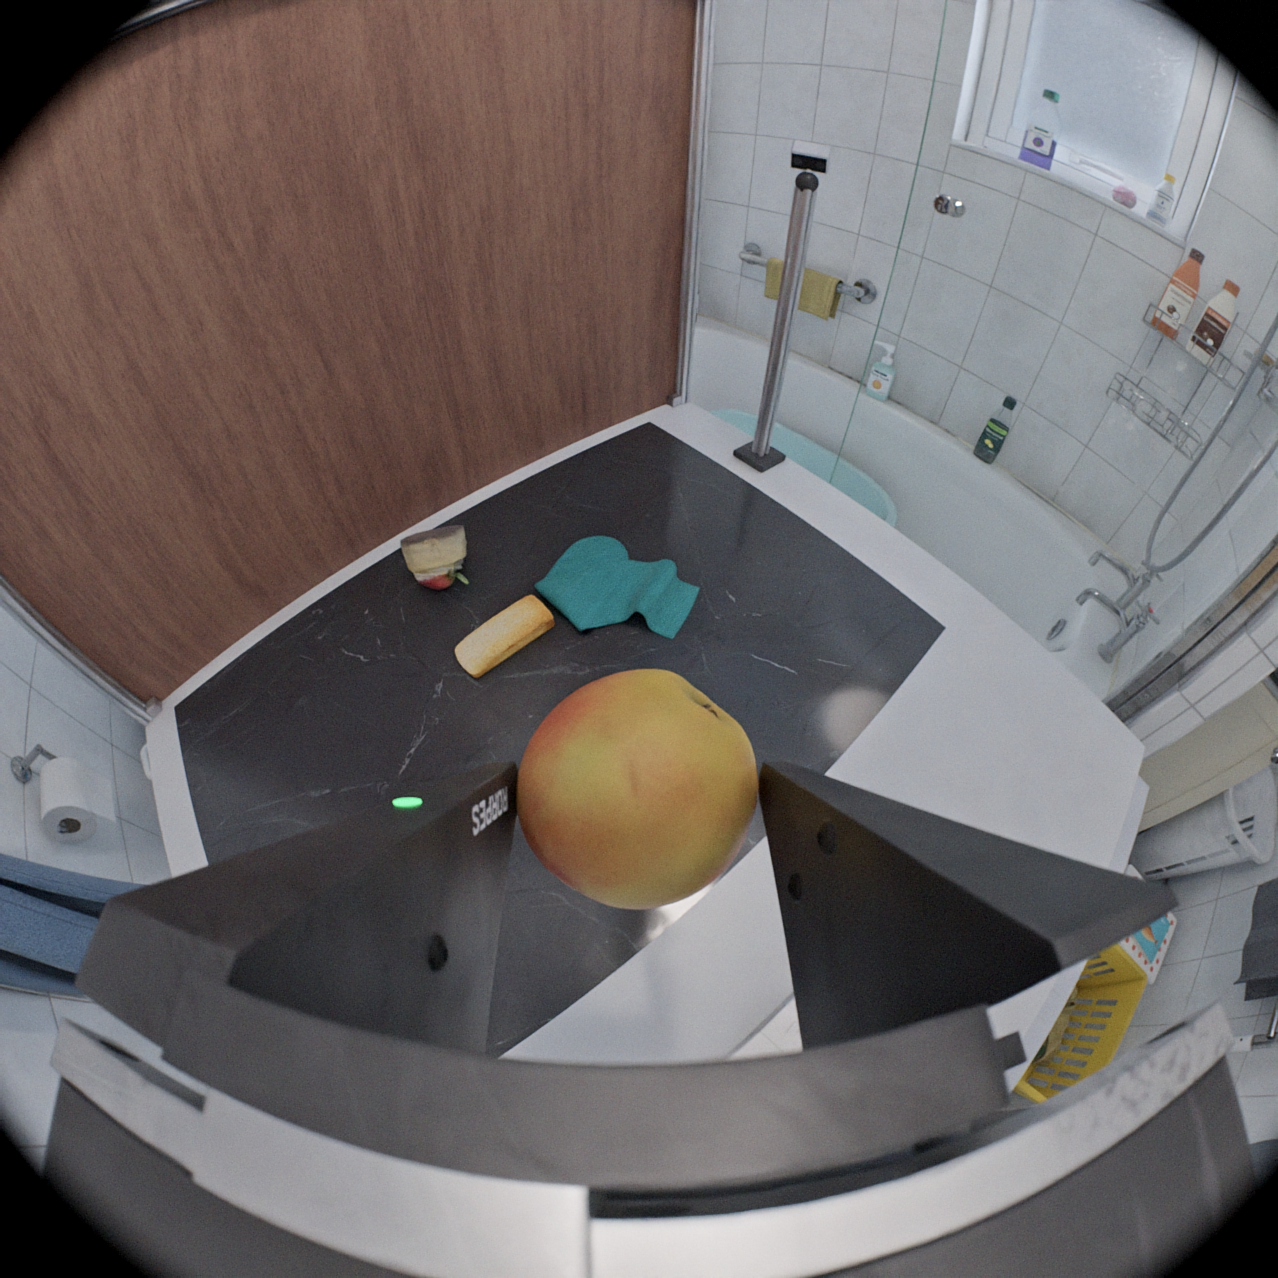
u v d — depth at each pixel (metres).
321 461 0.468
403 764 0.438
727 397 1.658
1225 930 0.579
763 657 0.519
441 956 0.058
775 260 1.177
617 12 0.254
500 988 0.331
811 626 0.543
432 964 0.057
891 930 0.051
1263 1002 0.323
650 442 0.737
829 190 0.965
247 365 0.335
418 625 0.531
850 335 1.250
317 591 0.559
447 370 0.509
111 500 0.291
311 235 0.293
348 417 0.459
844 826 0.070
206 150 0.160
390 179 0.301
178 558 0.389
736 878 0.392
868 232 0.984
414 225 0.355
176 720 0.440
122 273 0.179
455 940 0.068
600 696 0.111
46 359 0.162
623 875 0.096
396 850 0.053
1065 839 0.395
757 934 0.364
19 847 0.275
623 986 0.339
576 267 0.516
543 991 0.332
